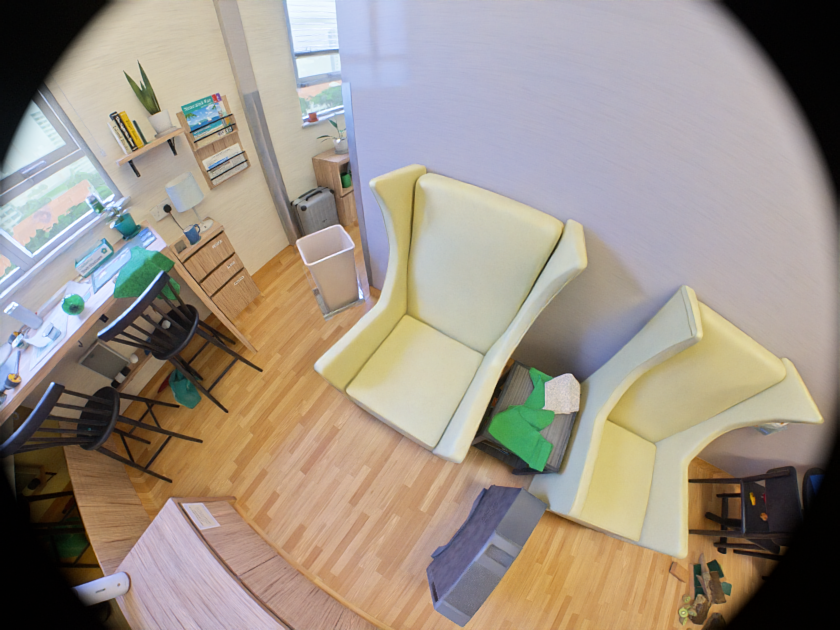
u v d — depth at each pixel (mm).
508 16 413
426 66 639
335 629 590
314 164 1972
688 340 522
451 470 1316
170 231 1182
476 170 870
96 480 706
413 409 1104
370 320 1183
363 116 911
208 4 604
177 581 483
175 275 1339
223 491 1119
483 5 414
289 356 1701
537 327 1289
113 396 794
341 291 1807
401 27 553
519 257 866
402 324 1371
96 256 736
